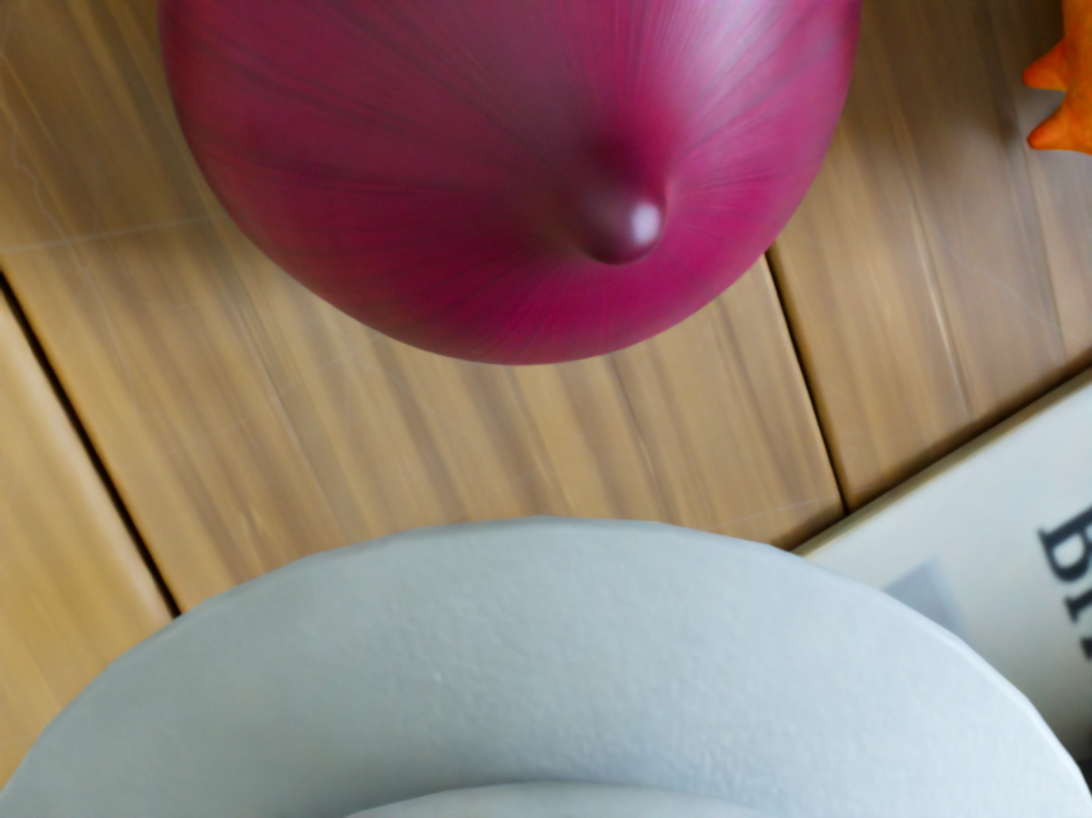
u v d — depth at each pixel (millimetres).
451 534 58
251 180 171
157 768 60
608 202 146
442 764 58
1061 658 268
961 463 252
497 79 153
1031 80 222
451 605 58
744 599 59
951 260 245
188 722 60
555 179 150
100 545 221
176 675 60
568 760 58
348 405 225
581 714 58
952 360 251
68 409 218
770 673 59
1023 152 243
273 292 217
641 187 147
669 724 59
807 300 240
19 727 226
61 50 200
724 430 243
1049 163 245
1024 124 241
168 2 171
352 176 162
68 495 218
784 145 172
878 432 251
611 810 55
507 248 161
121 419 217
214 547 226
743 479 247
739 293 237
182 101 174
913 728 61
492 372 230
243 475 224
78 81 202
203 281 214
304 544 230
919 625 61
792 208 184
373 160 160
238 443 223
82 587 222
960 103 237
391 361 225
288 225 172
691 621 59
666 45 155
